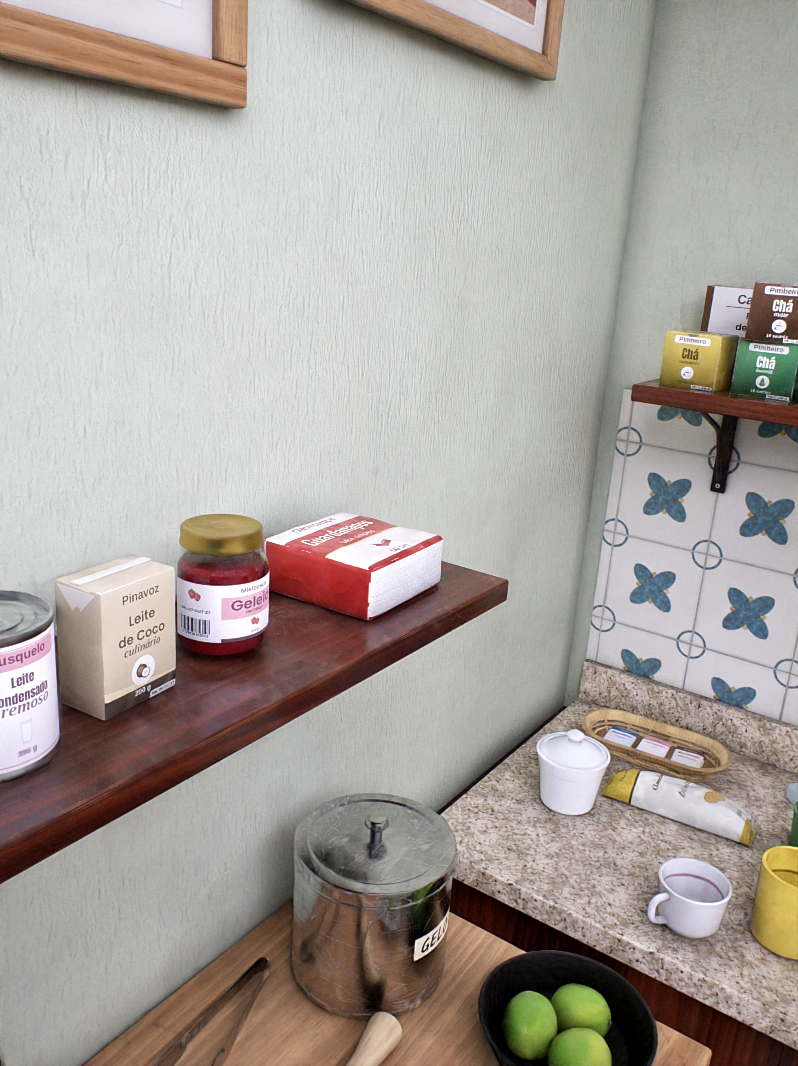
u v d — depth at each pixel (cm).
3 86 55.3
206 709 58.3
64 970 76.1
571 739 122.8
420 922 84.5
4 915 69.6
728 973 97.9
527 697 146.2
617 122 125.7
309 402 85.4
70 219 60.9
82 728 55.1
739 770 137.5
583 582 153.6
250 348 77.5
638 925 104.1
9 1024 72.5
